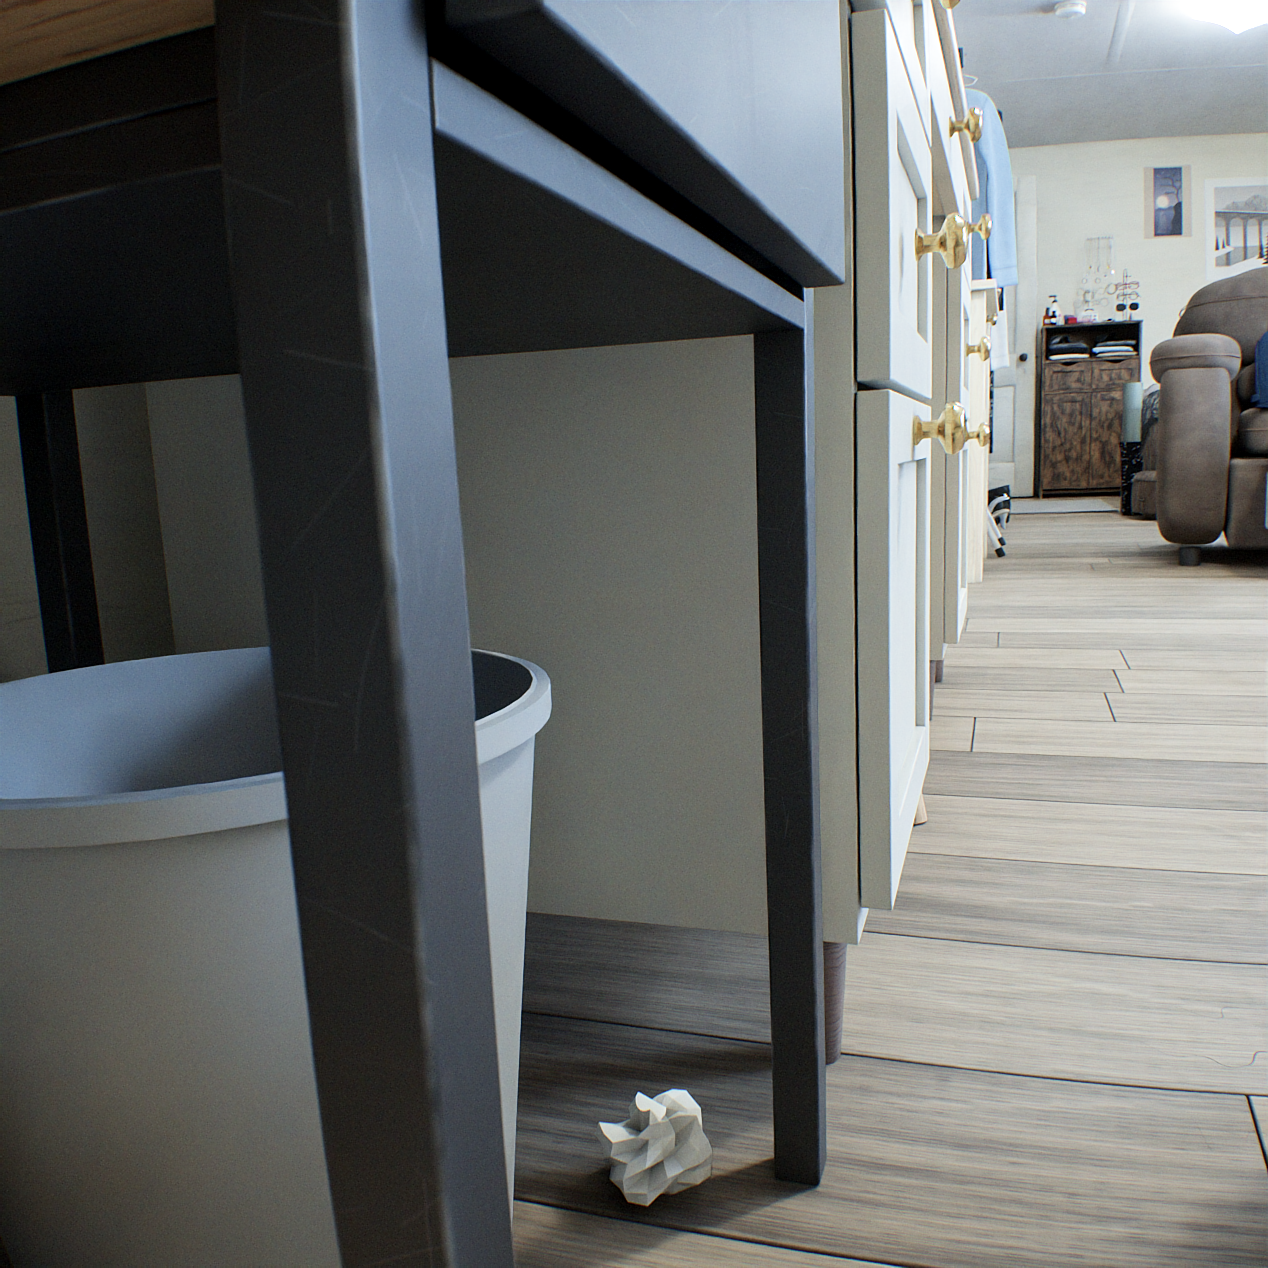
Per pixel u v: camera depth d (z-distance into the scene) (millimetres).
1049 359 6917
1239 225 6727
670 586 629
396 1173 183
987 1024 713
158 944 310
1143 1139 581
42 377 533
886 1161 579
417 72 167
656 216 280
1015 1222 525
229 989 320
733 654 625
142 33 180
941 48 987
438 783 176
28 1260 360
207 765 532
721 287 350
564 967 818
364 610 165
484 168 197
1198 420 2961
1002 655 1934
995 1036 698
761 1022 727
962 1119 613
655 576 631
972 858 998
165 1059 320
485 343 482
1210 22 4729
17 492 705
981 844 1031
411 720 168
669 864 662
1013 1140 591
